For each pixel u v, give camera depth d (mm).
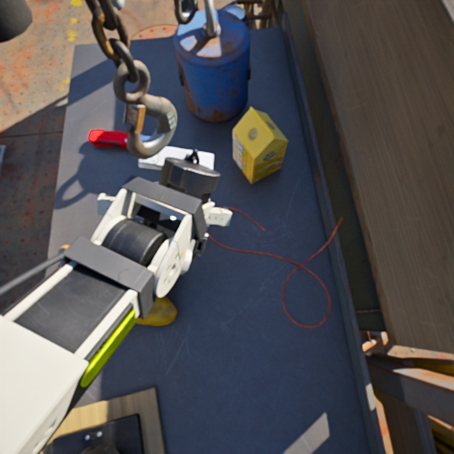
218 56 525
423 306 404
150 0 2055
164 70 747
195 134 677
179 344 525
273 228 595
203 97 611
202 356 517
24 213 1520
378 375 556
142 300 220
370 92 492
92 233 601
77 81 742
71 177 647
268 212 607
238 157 612
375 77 472
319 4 679
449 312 355
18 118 1730
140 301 220
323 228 592
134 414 475
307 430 475
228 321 536
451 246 343
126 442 454
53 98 1775
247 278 562
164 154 337
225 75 557
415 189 399
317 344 519
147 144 243
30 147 1659
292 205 611
